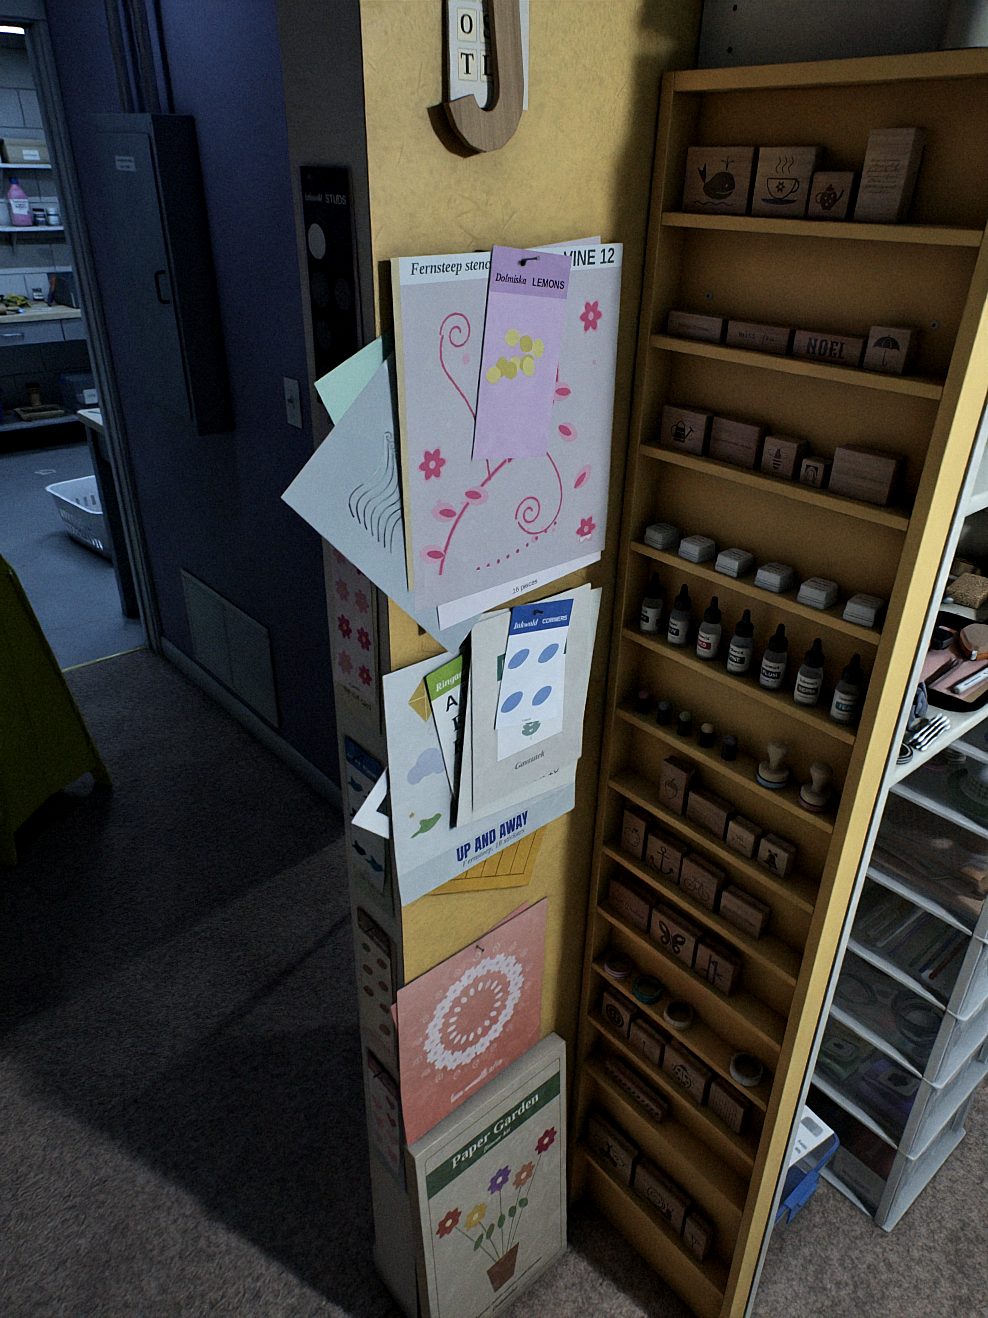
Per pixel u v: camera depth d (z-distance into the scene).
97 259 2.950
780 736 1.079
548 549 1.010
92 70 2.557
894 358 0.816
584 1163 1.726
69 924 2.385
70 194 2.884
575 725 1.159
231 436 2.602
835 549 0.951
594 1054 1.576
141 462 3.216
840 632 0.976
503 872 1.218
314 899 2.471
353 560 0.850
